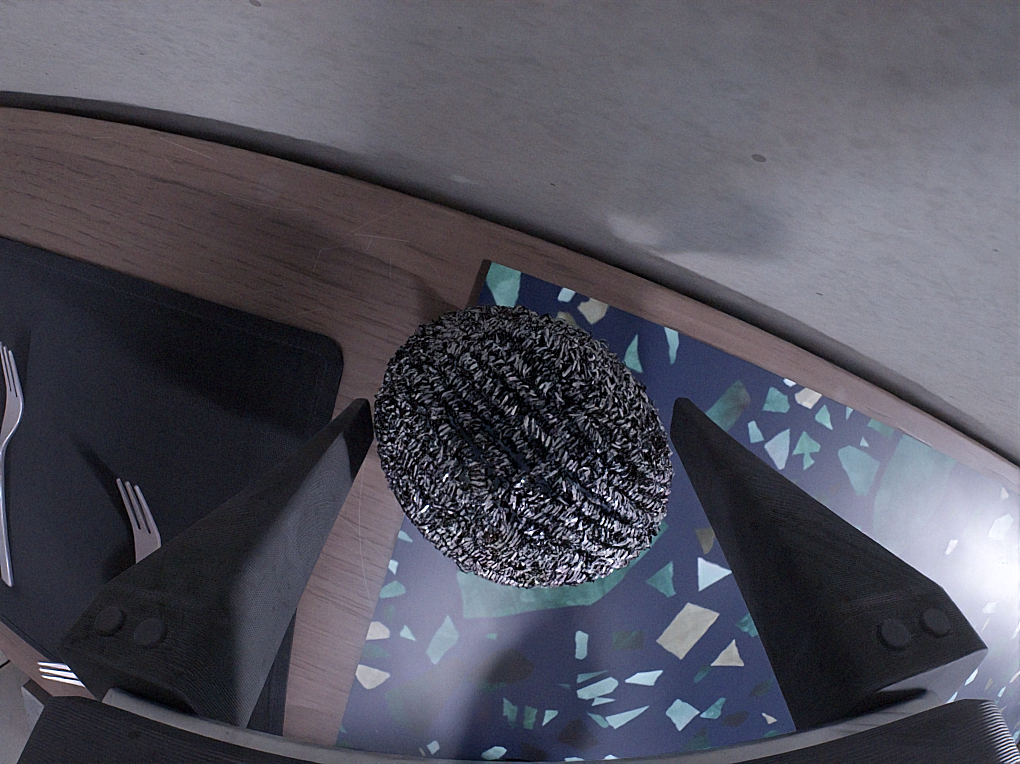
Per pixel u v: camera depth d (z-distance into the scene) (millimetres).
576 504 88
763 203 96
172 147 157
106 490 170
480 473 92
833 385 166
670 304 163
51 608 178
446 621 175
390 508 171
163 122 200
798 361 165
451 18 68
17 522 173
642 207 133
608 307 162
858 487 169
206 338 163
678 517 170
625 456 96
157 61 112
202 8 76
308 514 76
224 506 69
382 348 165
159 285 163
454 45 77
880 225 78
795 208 91
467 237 161
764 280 152
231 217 160
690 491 169
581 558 98
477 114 107
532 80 83
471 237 161
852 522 171
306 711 183
